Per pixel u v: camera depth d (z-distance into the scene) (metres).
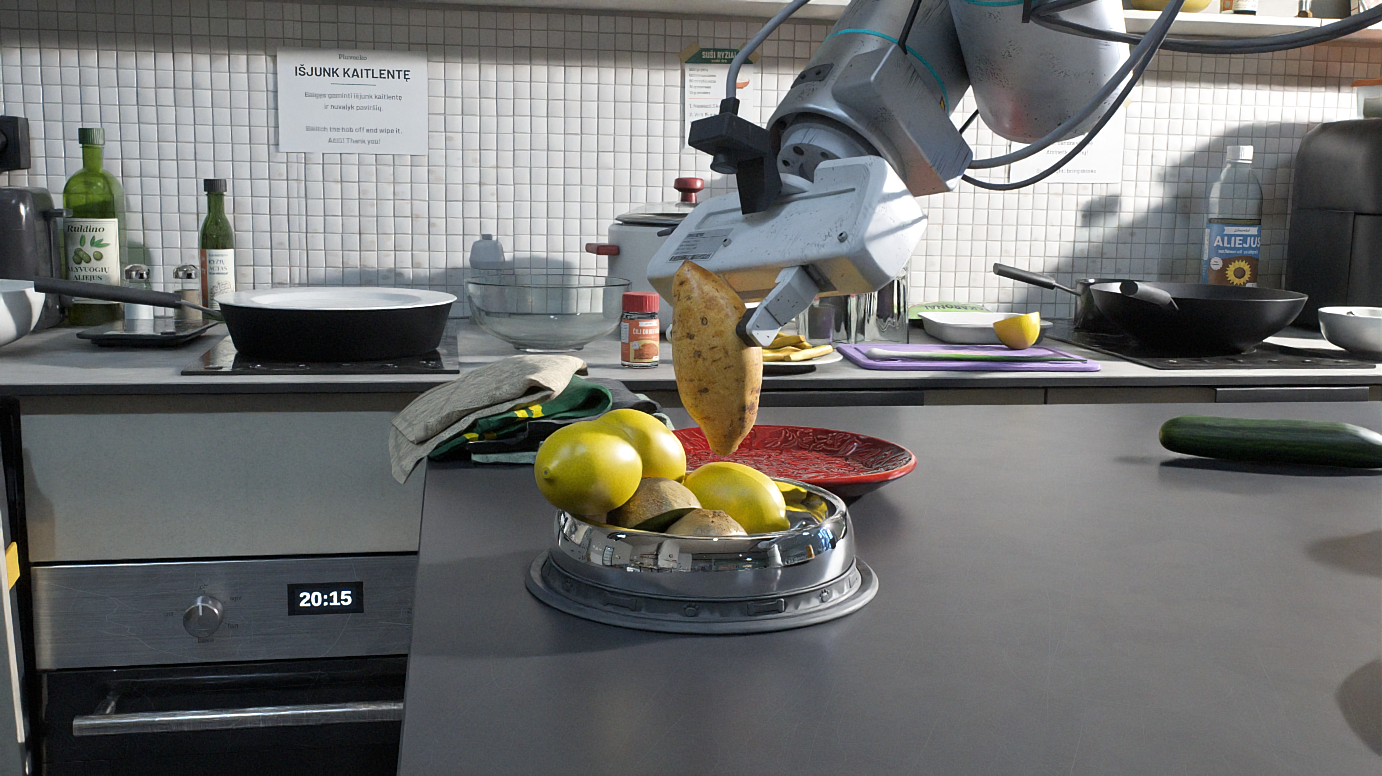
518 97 2.004
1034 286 2.195
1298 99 2.228
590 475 0.742
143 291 1.528
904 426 1.322
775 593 0.731
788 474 1.041
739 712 0.609
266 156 1.954
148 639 1.446
